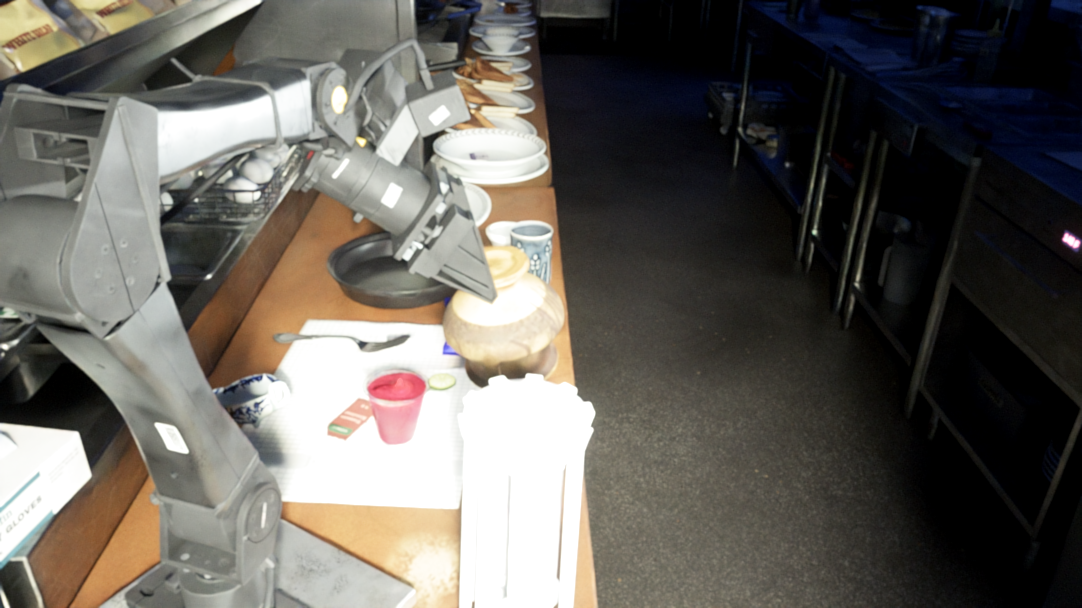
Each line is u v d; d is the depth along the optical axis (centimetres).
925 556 202.1
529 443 57.3
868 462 233.8
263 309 121.8
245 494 63.6
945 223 326.2
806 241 348.3
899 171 292.7
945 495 222.2
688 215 396.4
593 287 326.0
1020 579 196.3
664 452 235.3
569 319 302.5
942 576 196.5
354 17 153.3
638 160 468.6
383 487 87.9
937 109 236.9
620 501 216.6
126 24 105.4
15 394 100.1
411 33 154.7
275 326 117.5
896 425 249.9
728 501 217.7
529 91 242.6
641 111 562.6
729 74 671.8
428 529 82.6
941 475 229.6
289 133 61.3
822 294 326.1
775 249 363.6
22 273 44.5
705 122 542.6
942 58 288.2
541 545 63.3
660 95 603.6
